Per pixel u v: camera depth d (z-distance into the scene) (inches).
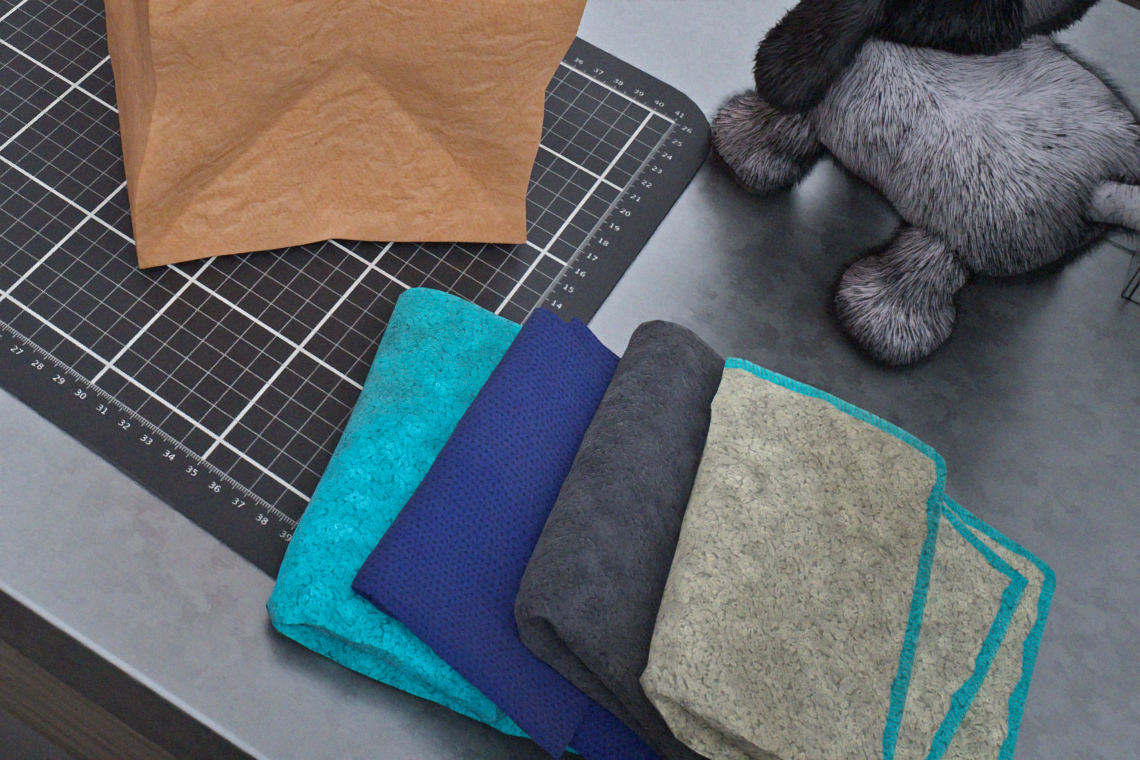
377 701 21.93
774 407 24.14
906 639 22.19
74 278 26.17
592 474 22.98
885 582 22.56
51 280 26.10
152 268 26.45
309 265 26.79
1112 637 23.60
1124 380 26.84
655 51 31.26
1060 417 26.20
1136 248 28.73
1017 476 25.35
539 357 24.60
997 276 25.21
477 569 22.35
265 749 21.35
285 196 26.42
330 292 26.45
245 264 26.68
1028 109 24.97
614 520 22.41
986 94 25.21
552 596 21.36
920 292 25.73
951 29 24.44
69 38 29.89
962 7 24.08
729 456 23.17
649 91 30.34
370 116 26.01
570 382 24.58
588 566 21.83
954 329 26.40
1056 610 23.81
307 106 25.73
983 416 26.08
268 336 25.74
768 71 26.18
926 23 24.59
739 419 23.81
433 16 24.20
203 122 24.65
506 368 24.36
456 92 25.44
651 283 27.33
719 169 29.28
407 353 24.80
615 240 27.76
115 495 23.69
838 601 22.16
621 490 22.76
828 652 21.66
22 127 28.29
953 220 24.95
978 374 26.65
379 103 25.91
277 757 21.29
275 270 26.65
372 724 21.71
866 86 25.98
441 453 23.32
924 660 22.35
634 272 27.46
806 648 21.59
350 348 25.72
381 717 21.79
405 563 22.01
